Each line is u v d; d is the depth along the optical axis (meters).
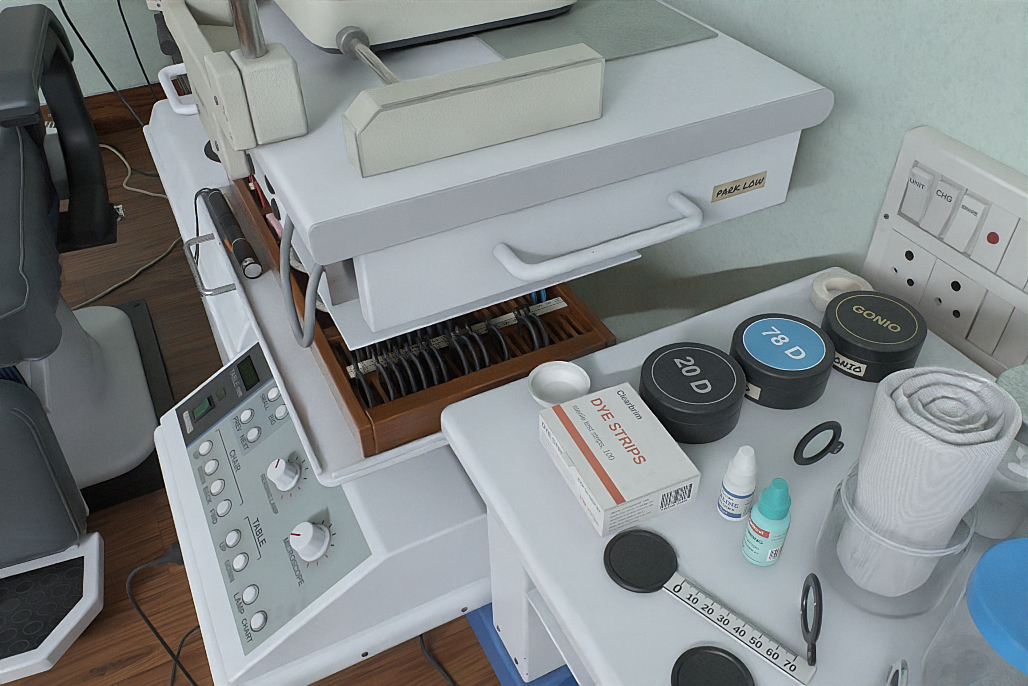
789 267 0.902
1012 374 0.470
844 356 0.619
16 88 1.050
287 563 0.687
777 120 0.594
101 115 2.474
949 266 0.685
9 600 1.204
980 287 0.664
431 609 0.710
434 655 1.235
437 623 0.718
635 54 0.647
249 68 0.511
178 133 1.182
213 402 0.840
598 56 0.541
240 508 0.745
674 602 0.487
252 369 0.842
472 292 0.574
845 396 0.612
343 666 0.691
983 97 0.640
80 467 1.429
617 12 0.711
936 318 0.713
